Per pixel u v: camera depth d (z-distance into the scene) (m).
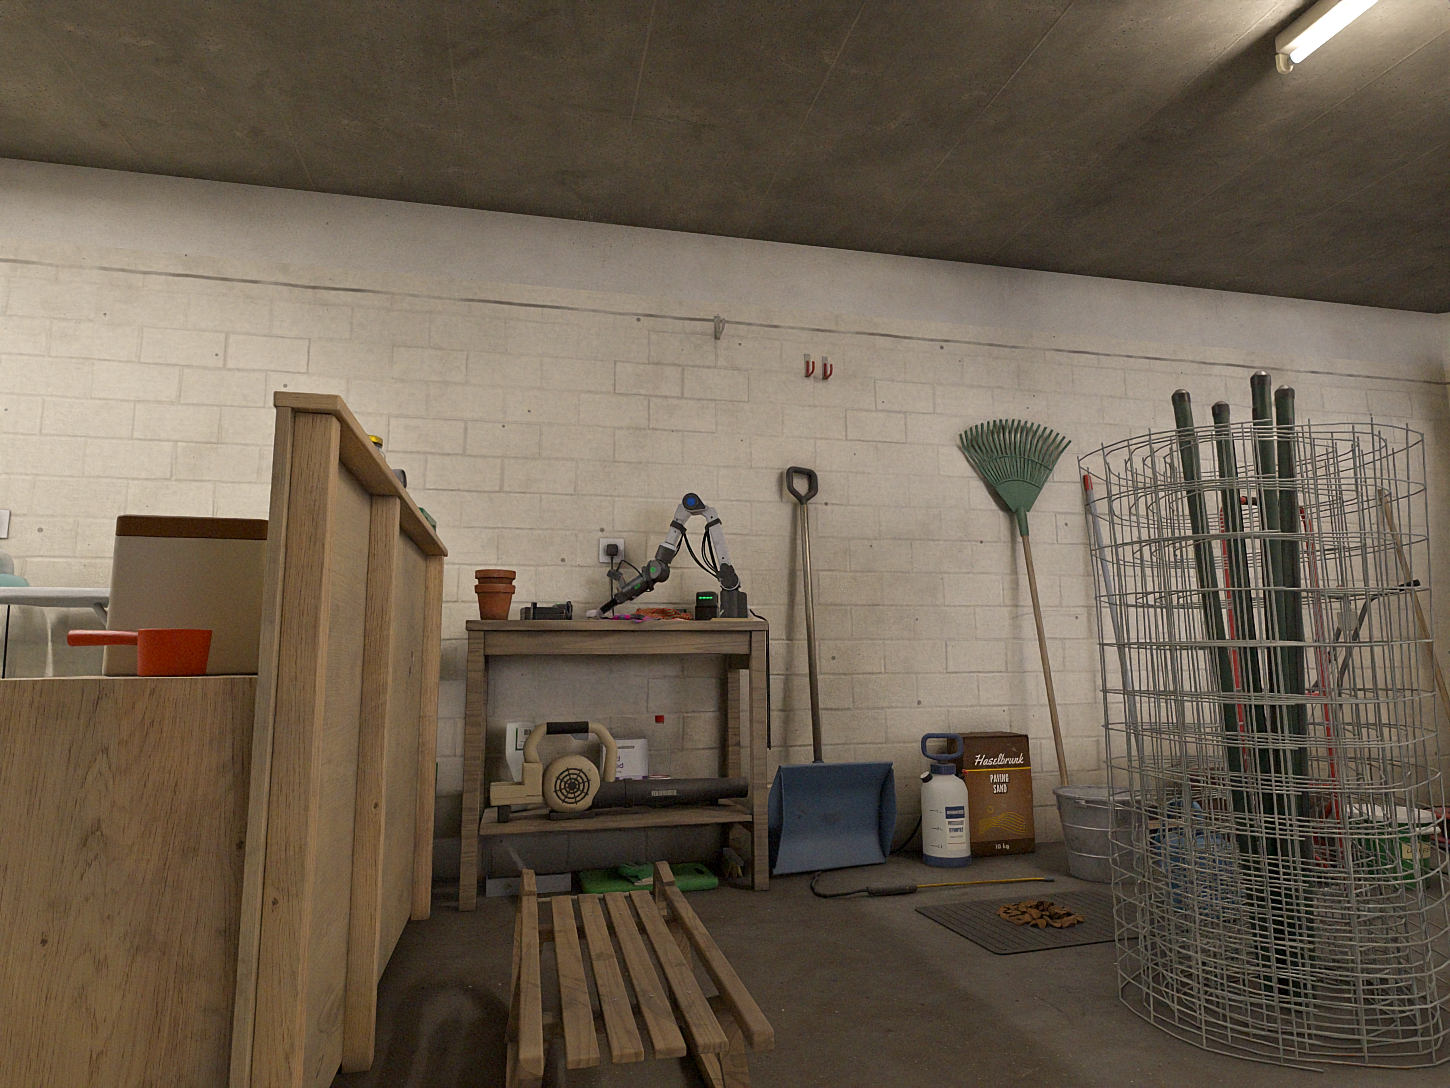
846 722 3.081
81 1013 0.925
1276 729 1.689
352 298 2.890
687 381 3.123
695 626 2.599
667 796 2.614
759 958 1.961
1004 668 3.254
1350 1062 1.434
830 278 3.316
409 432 2.871
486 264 3.012
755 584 3.074
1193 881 1.613
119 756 0.966
